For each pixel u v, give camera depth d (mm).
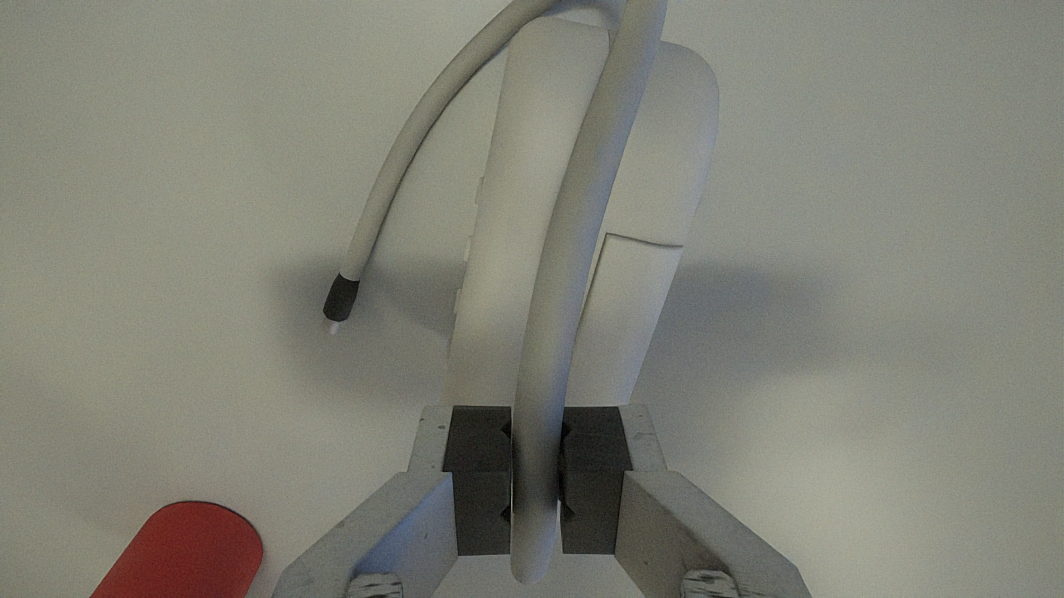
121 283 214
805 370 243
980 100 198
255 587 285
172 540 239
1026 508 284
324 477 257
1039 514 286
